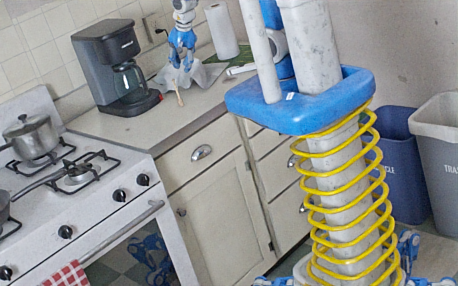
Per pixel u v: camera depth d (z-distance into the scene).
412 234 2.382
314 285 2.221
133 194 2.058
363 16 2.823
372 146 1.863
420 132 2.484
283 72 1.874
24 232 1.846
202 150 2.276
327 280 2.246
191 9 2.101
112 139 2.262
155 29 2.765
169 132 2.175
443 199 2.616
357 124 1.885
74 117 2.573
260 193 2.581
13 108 2.362
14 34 2.371
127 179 2.032
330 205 1.944
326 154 1.785
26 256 1.832
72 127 2.487
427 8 2.572
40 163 2.271
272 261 2.672
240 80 2.434
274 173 2.591
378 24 2.786
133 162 2.068
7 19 2.344
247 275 2.578
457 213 2.602
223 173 2.393
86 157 2.213
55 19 2.473
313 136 1.765
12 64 2.384
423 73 2.744
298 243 2.924
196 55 2.878
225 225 2.456
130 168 2.035
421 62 2.723
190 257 2.346
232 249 2.505
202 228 2.375
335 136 1.830
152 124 2.283
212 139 2.327
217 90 2.407
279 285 2.345
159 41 2.827
